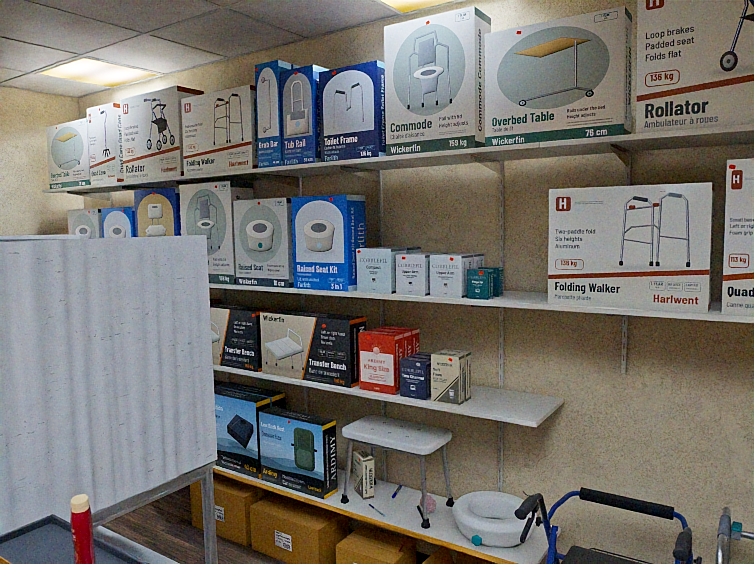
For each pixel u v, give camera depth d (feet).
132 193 13.869
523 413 7.844
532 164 8.506
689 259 6.422
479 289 7.888
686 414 7.656
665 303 6.597
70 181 13.165
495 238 8.926
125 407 7.399
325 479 9.736
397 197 9.822
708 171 7.267
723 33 6.036
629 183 7.744
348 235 9.004
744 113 6.000
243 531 11.082
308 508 10.784
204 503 8.721
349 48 10.085
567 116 7.007
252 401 10.527
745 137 6.416
